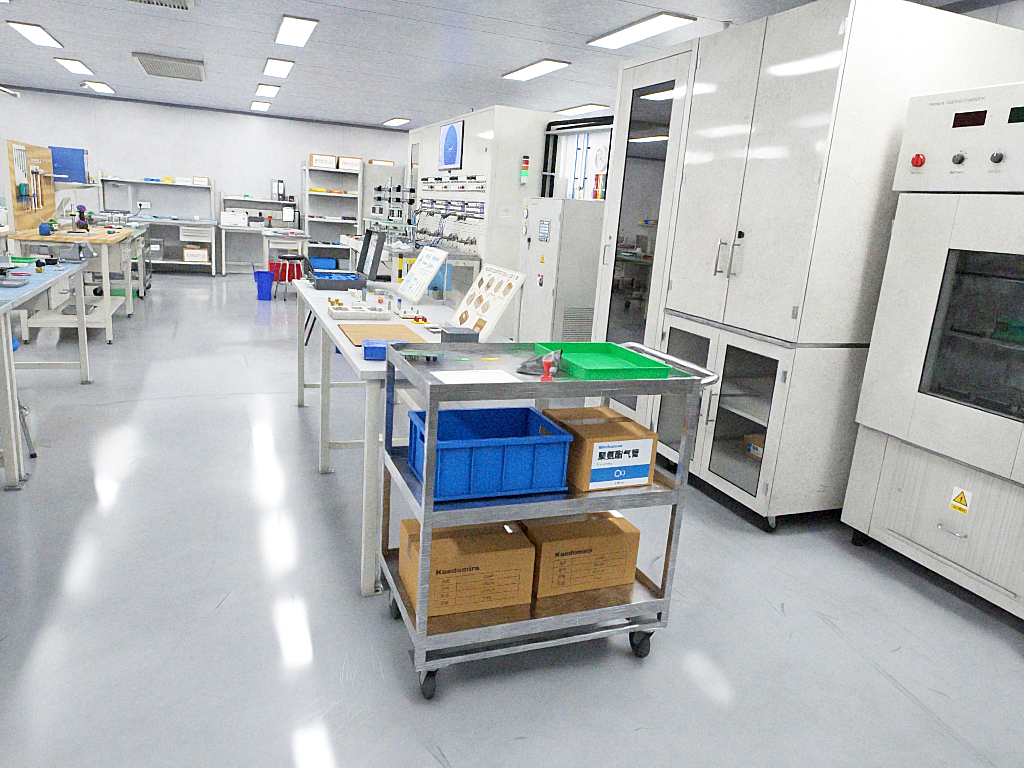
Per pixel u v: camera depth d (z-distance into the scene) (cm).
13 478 302.5
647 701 200.3
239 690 192.3
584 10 404.6
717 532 313.5
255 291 943.6
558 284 511.2
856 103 270.3
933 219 261.7
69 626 214.0
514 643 197.4
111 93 973.8
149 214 1064.8
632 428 212.4
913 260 269.7
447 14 435.5
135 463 340.8
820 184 273.7
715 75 329.9
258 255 1134.8
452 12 430.1
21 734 171.6
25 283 338.4
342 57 596.1
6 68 810.9
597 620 204.6
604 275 429.9
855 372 305.0
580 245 510.0
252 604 232.5
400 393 448.7
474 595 201.1
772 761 181.3
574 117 859.2
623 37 452.2
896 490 286.8
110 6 480.4
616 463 205.3
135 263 1074.0
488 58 555.5
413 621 195.1
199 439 379.4
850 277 290.7
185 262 1042.8
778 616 249.3
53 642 206.1
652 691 204.7
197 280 1008.4
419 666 186.0
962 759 187.1
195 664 201.3
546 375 189.3
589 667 213.3
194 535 275.3
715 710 198.7
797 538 313.6
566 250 506.9
